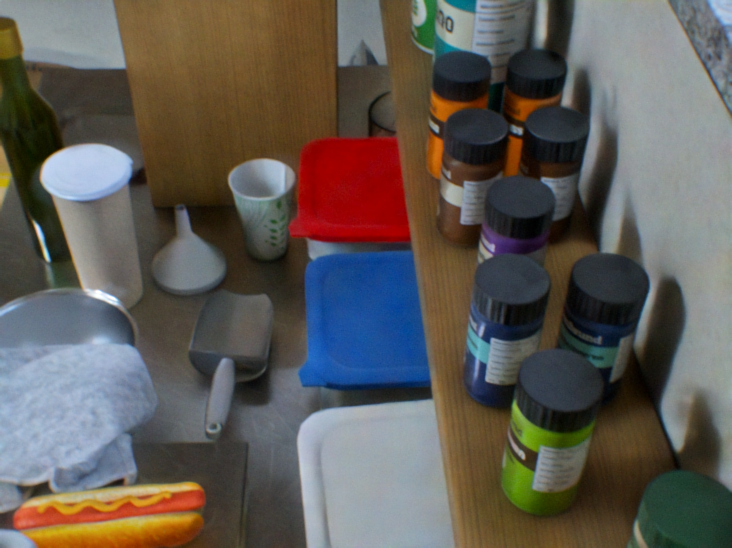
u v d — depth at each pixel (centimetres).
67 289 109.6
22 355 102.2
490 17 86.5
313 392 109.4
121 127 145.0
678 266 65.3
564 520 63.3
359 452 85.0
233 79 119.3
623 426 68.7
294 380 110.7
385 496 81.8
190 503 83.7
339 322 96.2
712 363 60.4
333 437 86.1
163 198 131.1
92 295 109.3
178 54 116.7
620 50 76.2
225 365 106.8
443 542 78.9
